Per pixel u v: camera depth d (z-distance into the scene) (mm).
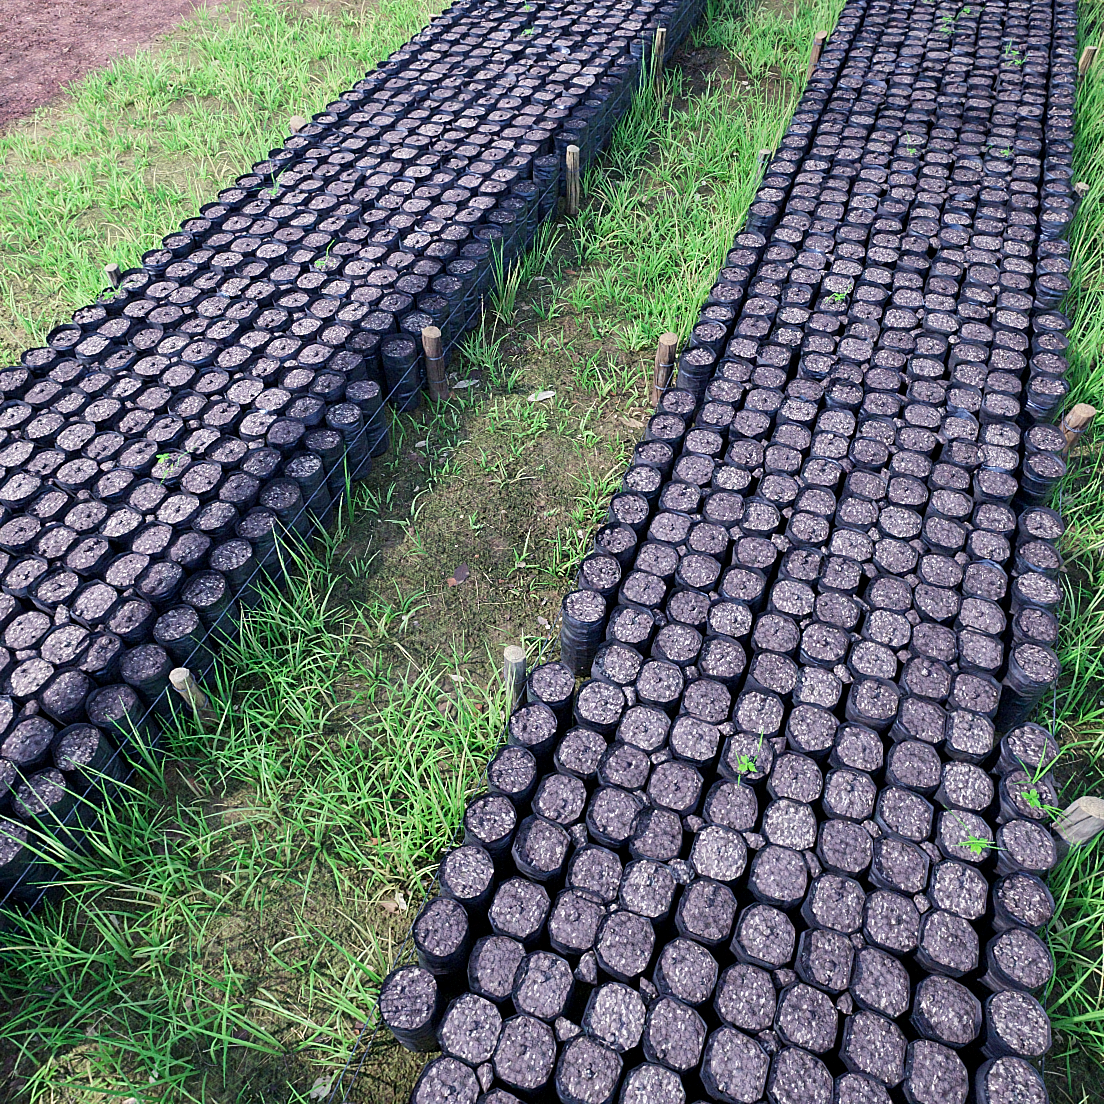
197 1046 1349
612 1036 1200
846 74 3140
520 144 2853
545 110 2990
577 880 1347
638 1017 1222
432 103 3043
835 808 1418
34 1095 1312
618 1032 1207
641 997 1250
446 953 1275
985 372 2110
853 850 1373
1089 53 3170
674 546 1770
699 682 1563
